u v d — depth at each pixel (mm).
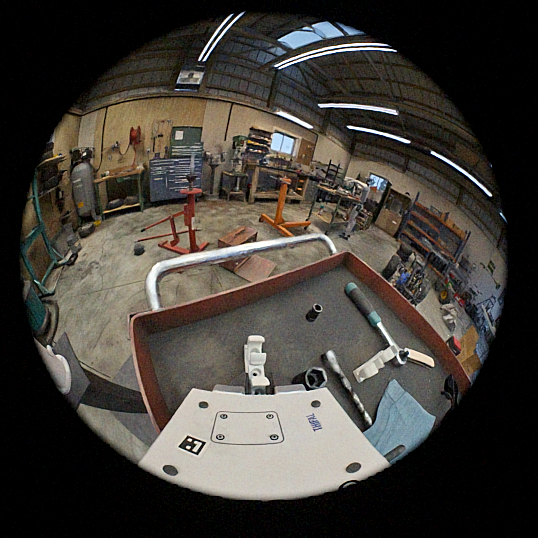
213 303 174
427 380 94
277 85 2144
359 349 173
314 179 4169
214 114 2156
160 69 780
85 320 544
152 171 1937
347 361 158
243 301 207
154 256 1365
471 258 1580
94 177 1409
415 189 3233
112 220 1763
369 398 106
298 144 3626
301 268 244
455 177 1575
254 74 1824
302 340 183
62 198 678
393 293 247
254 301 223
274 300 233
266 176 3850
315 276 301
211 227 2083
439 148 1443
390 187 3825
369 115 2988
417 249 3671
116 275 1014
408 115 1608
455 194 1866
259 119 2683
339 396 116
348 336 193
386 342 174
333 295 264
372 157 4386
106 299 789
